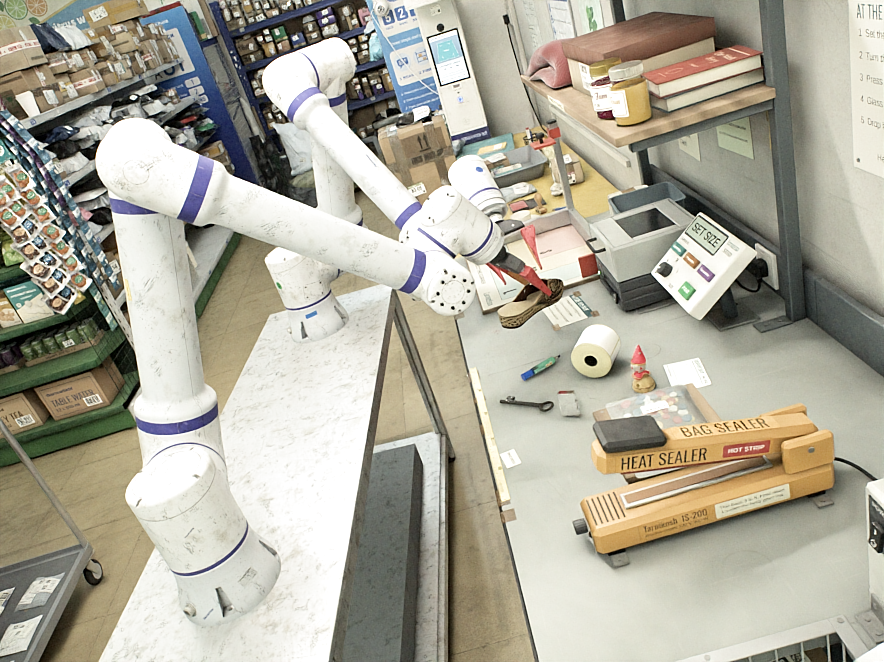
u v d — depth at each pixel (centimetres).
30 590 267.7
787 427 108.3
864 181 124.5
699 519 110.8
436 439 280.2
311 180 667.8
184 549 127.6
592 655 99.2
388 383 360.6
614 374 156.2
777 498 110.3
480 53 429.3
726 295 158.1
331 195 221.6
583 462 134.3
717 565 106.0
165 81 707.7
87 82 468.6
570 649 101.0
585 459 134.9
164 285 131.2
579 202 289.2
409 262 133.5
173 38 691.6
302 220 124.0
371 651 188.1
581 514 122.9
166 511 123.7
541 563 116.1
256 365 228.4
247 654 125.3
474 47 427.5
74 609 278.6
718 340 155.9
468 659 207.4
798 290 150.2
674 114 134.4
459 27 376.2
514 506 129.4
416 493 246.5
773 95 131.0
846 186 130.4
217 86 715.5
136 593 148.3
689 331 162.3
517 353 175.9
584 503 116.7
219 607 132.3
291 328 234.2
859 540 102.7
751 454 108.6
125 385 397.0
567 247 219.9
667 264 160.3
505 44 428.3
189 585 132.1
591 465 133.0
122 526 318.7
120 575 288.7
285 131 682.1
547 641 103.2
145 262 128.7
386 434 321.2
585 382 156.8
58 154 419.0
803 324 151.9
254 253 629.2
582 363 156.3
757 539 108.0
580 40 168.4
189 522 125.9
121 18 593.9
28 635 247.6
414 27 389.6
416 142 305.6
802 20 128.2
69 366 379.7
